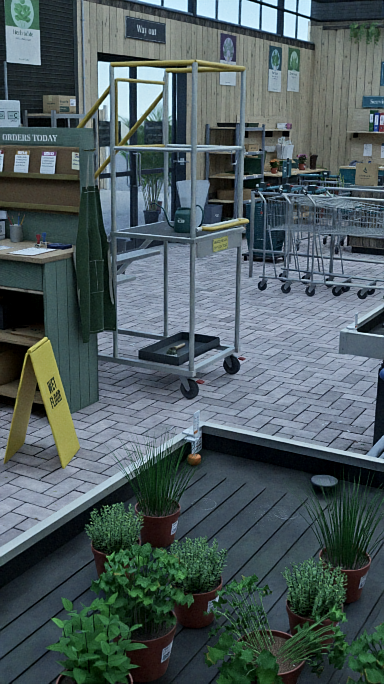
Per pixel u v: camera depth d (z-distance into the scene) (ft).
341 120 47.300
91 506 6.358
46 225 15.801
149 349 17.240
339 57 46.498
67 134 15.065
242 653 4.000
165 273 18.327
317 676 4.646
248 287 27.420
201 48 35.779
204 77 36.372
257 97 41.387
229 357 17.900
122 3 30.212
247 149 38.010
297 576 4.893
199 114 36.451
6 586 5.537
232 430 7.688
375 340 11.160
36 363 12.729
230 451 7.774
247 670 3.991
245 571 5.743
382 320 13.044
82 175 14.711
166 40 33.222
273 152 43.907
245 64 39.700
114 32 30.055
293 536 6.235
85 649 3.960
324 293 26.618
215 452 7.836
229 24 37.603
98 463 13.293
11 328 15.870
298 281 26.247
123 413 15.565
